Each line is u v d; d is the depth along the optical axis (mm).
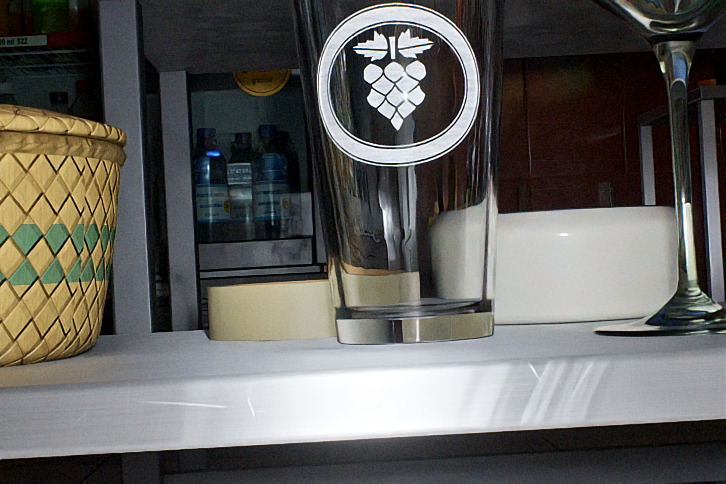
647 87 3121
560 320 657
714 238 2550
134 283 936
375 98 554
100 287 590
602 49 1289
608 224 652
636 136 3118
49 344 557
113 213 600
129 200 936
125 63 938
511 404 450
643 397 451
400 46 551
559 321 657
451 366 450
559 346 499
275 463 2068
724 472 950
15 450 446
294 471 943
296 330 641
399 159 554
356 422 448
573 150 3115
